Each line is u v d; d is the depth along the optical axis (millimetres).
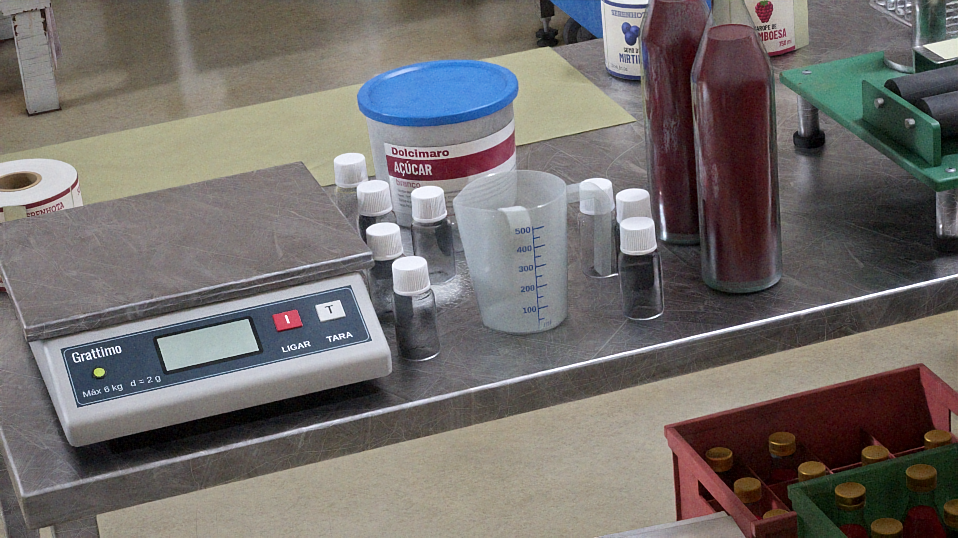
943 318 4050
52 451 2007
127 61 5635
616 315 2143
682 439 2924
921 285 2146
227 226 2163
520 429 3832
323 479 3744
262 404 2049
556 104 2629
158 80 5495
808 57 2692
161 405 1991
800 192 2353
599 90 2655
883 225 2265
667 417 3824
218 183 2258
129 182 2535
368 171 2502
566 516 3575
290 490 3722
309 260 2079
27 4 5260
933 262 2182
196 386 2002
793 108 2556
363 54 5528
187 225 2174
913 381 3043
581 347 2092
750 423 2989
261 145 2598
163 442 2004
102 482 1963
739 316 2119
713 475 2839
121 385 1997
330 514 3644
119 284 2069
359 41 5613
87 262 2118
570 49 2788
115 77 5540
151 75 5530
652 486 3632
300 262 2077
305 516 3645
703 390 3895
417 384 2057
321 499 3688
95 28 5881
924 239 2229
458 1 5814
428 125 2291
